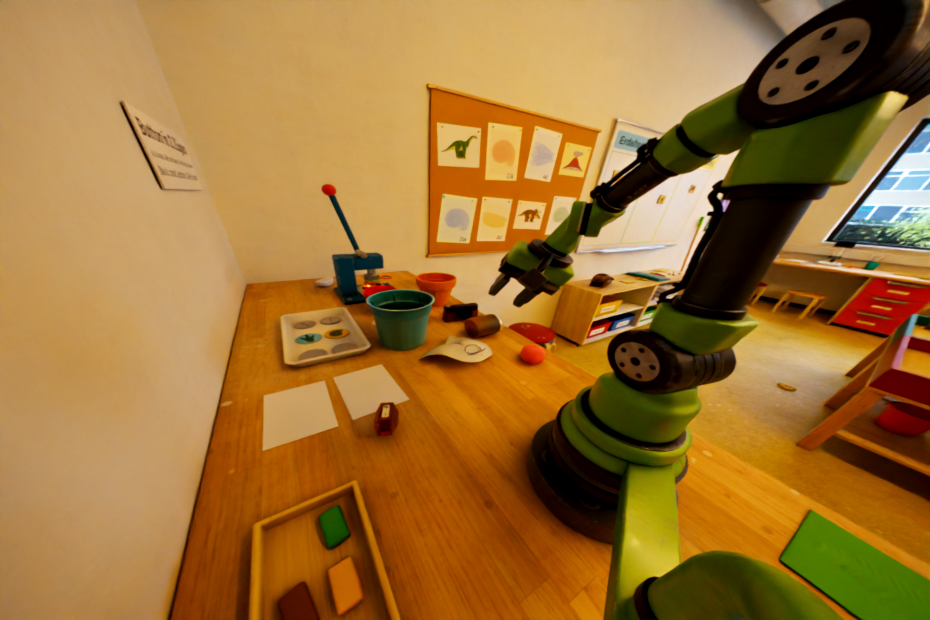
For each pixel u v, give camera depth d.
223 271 0.824
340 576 0.268
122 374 0.280
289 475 0.377
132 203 0.399
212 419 0.460
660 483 0.262
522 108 1.335
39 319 0.209
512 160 1.454
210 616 0.249
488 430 0.467
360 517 0.328
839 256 3.160
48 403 0.198
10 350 0.183
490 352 0.679
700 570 0.127
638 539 0.216
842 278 3.210
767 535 0.333
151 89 0.635
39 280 0.218
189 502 0.331
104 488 0.223
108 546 0.212
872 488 1.204
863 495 1.172
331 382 0.568
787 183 0.168
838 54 0.138
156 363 0.345
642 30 1.460
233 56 0.832
